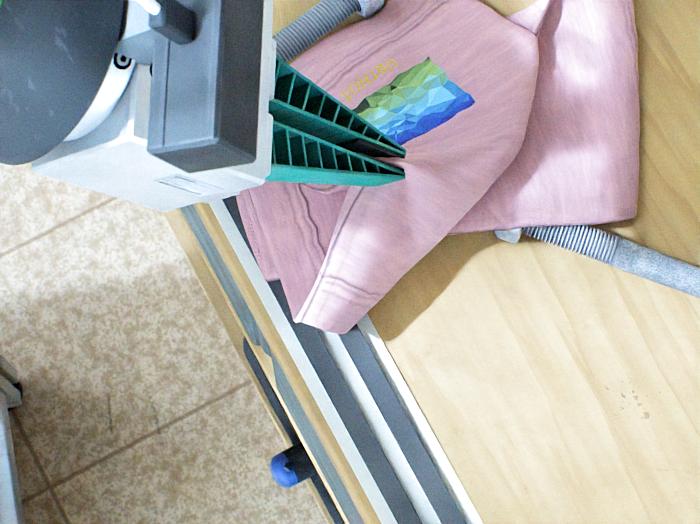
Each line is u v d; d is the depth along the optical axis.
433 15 0.853
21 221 1.761
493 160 0.789
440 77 0.836
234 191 0.662
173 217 1.662
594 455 0.811
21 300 1.742
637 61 0.848
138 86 0.610
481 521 0.802
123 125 0.608
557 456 0.811
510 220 0.806
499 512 0.804
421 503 0.803
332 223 0.820
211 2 0.557
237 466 1.706
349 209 0.764
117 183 0.657
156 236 1.760
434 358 0.821
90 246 1.756
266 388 1.558
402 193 0.764
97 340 1.733
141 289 1.747
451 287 0.829
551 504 0.805
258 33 0.572
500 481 0.808
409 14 0.855
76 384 1.722
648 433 0.814
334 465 0.824
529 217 0.806
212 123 0.545
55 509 1.693
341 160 0.724
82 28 0.574
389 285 0.796
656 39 0.861
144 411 1.717
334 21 0.843
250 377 1.629
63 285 1.746
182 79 0.556
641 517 0.805
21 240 1.757
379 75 0.836
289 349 0.820
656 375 0.821
